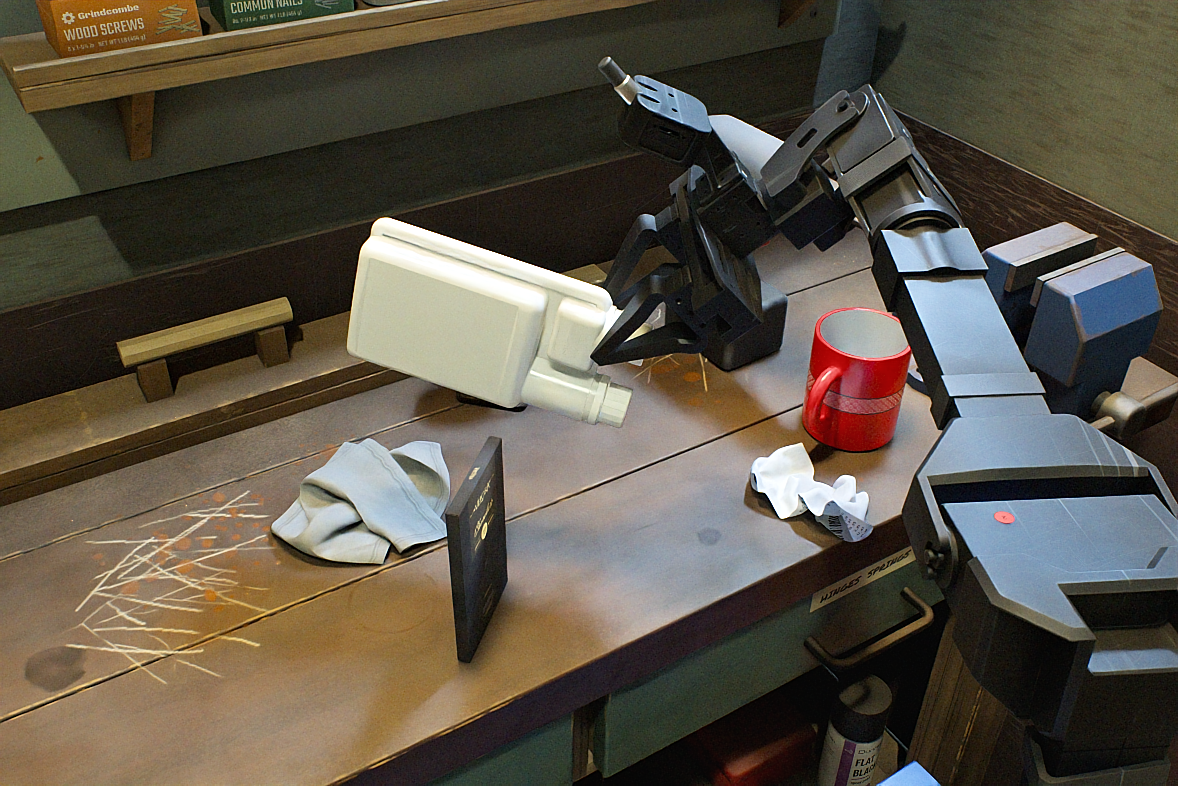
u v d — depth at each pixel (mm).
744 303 639
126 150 888
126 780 679
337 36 818
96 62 740
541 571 827
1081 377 894
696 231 704
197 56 772
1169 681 390
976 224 1243
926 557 444
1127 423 901
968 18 1173
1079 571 410
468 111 1034
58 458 877
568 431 963
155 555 834
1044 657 406
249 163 967
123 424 908
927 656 1552
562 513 878
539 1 891
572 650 766
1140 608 402
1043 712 409
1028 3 1106
